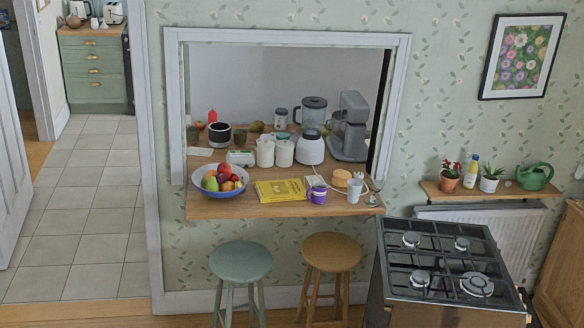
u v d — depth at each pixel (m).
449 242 2.434
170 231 2.816
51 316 3.013
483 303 2.039
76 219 3.860
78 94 5.342
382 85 2.638
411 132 2.722
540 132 2.838
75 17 5.042
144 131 2.489
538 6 2.475
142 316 3.062
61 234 3.692
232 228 2.864
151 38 2.293
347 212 2.572
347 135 2.943
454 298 2.054
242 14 2.297
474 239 2.392
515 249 3.121
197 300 3.063
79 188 4.234
